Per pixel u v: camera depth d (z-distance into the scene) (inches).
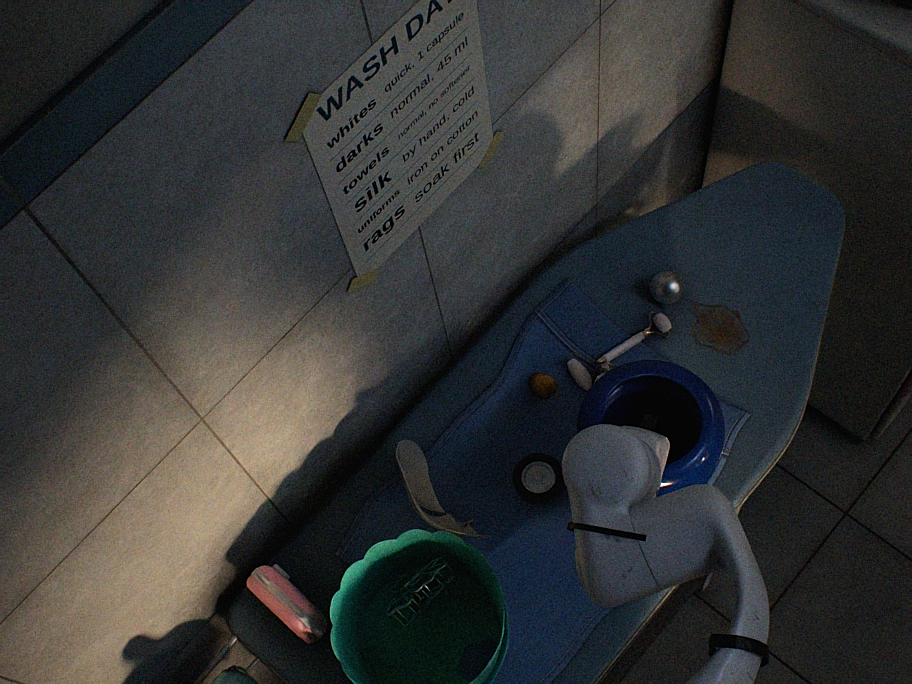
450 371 60.33
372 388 56.19
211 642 59.94
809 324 59.32
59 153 30.56
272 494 54.59
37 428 37.13
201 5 31.32
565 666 53.80
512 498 57.16
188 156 34.75
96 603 47.50
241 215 38.76
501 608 52.02
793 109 64.34
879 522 87.87
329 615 55.83
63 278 33.70
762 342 59.18
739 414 57.66
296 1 34.29
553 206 60.19
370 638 55.09
